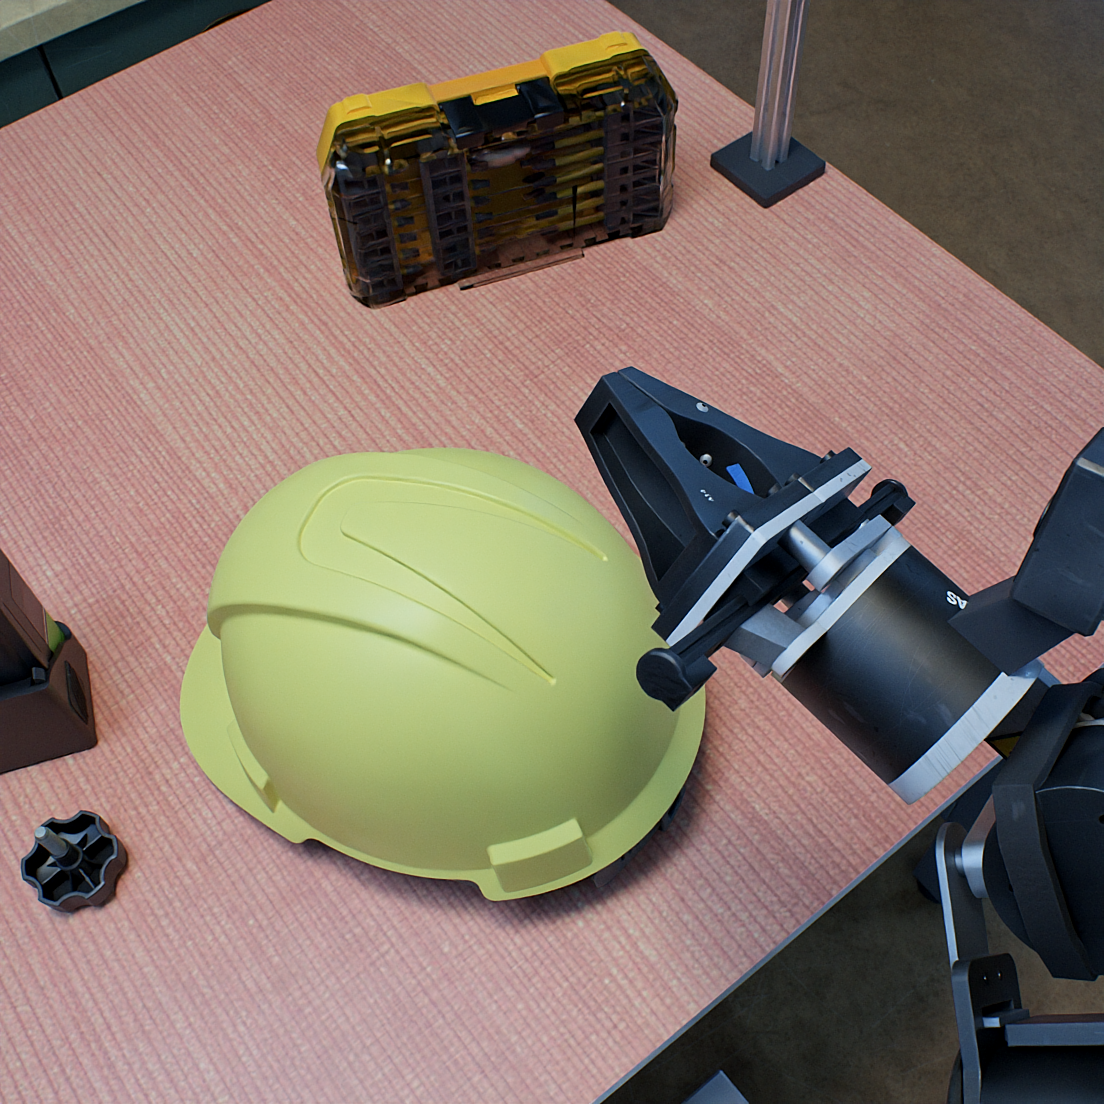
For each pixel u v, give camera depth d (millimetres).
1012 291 1831
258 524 591
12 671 630
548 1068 596
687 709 635
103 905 645
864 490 768
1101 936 340
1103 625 714
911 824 655
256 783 624
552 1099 588
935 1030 1286
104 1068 601
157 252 898
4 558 629
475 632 541
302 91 990
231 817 668
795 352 829
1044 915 342
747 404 807
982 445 784
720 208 904
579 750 560
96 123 978
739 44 2157
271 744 584
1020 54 2124
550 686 546
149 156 955
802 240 884
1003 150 1995
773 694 697
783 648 340
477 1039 604
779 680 372
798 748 680
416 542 551
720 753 680
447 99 786
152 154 956
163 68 1013
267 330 854
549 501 588
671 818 657
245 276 882
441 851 585
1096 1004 1294
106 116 983
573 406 810
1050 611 322
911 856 1386
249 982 622
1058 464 775
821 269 869
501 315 854
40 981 624
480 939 630
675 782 620
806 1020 1297
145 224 914
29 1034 610
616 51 798
